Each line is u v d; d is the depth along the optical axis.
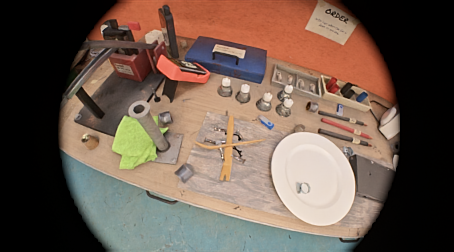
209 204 0.309
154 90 0.391
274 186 0.340
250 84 0.500
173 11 0.532
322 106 0.490
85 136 0.320
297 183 0.333
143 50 0.399
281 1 0.429
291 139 0.383
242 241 0.990
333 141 0.424
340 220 0.312
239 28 0.541
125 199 1.028
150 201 1.048
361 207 0.331
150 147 0.319
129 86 0.426
